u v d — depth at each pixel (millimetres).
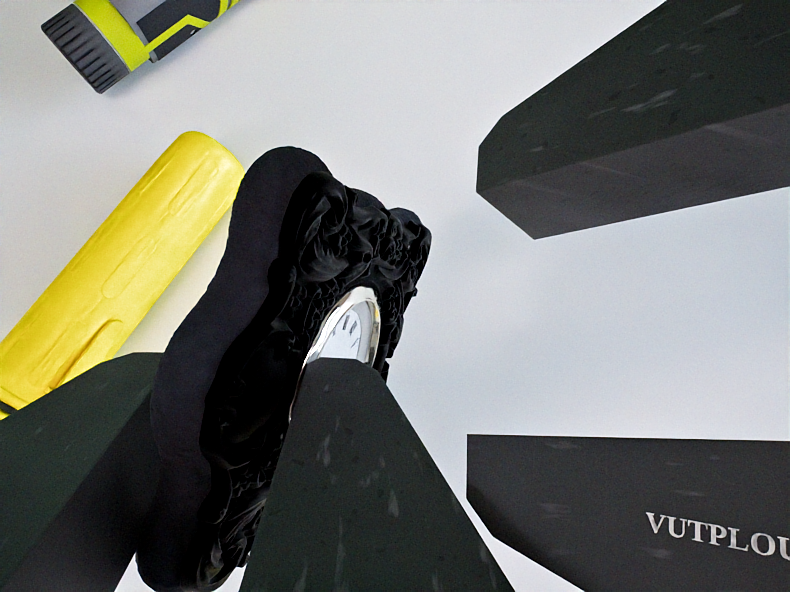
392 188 291
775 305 276
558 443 81
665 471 71
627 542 71
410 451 92
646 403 265
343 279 120
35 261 283
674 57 87
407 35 313
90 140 299
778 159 86
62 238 286
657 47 89
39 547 74
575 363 270
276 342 102
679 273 280
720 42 83
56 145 298
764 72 77
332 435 95
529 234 120
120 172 294
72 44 264
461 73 307
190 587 102
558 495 79
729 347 271
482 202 289
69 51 264
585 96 95
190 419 92
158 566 101
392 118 301
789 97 74
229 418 93
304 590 67
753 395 266
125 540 98
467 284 279
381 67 308
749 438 261
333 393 107
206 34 314
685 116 83
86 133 300
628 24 314
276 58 310
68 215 289
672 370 269
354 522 78
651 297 277
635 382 268
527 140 100
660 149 87
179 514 101
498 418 264
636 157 89
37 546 73
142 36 278
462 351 271
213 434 92
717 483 67
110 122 301
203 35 314
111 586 93
